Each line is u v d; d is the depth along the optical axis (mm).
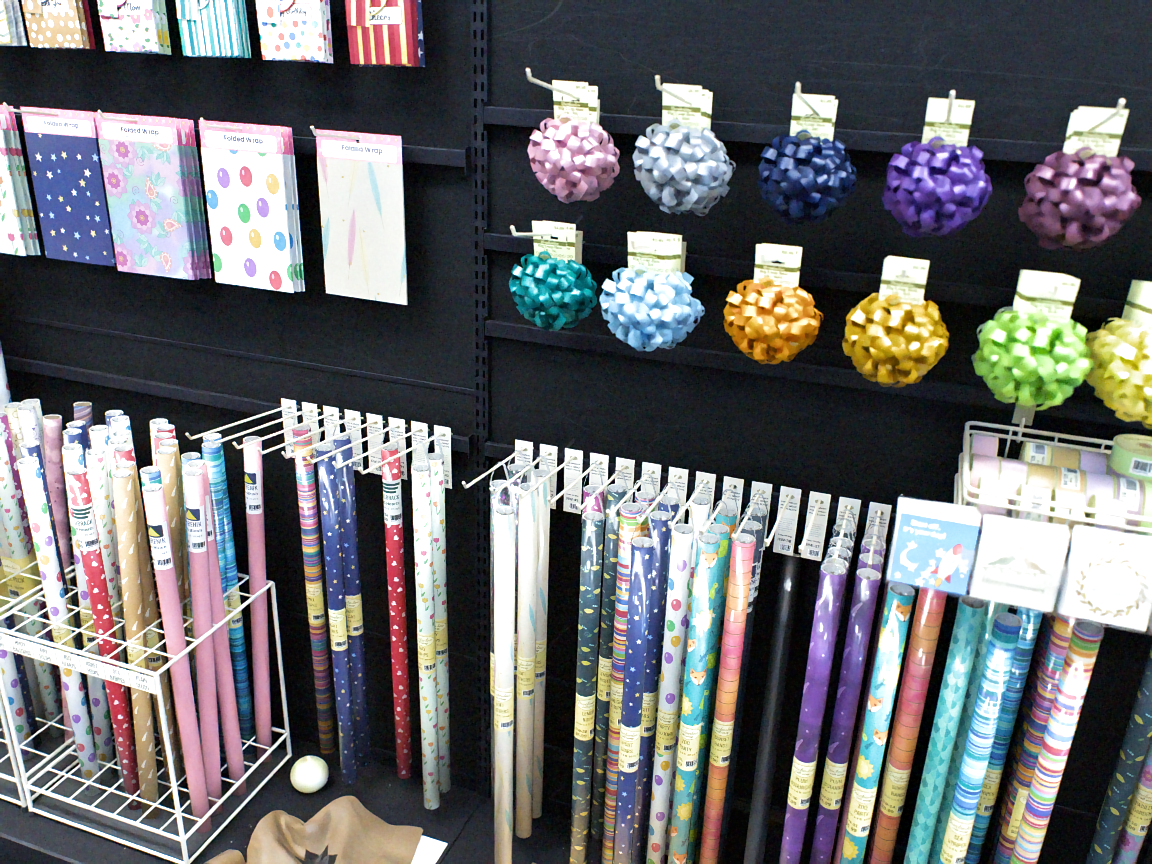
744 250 1531
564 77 1531
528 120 1542
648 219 1565
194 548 1803
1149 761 1524
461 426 1827
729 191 1506
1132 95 1285
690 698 1582
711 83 1459
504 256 1674
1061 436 1428
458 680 2054
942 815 1633
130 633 1853
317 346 1874
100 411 2133
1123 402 1159
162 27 1681
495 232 1664
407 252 1735
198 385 2011
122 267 1827
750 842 1690
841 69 1392
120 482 1740
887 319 1240
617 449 1732
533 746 1879
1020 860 1431
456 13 1553
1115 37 1269
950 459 1537
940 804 1479
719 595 1601
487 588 1926
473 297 1709
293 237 1716
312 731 2260
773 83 1430
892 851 1592
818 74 1405
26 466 1776
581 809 1771
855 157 1427
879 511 1561
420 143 1653
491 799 1929
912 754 1517
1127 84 1283
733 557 1520
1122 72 1280
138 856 1954
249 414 1992
